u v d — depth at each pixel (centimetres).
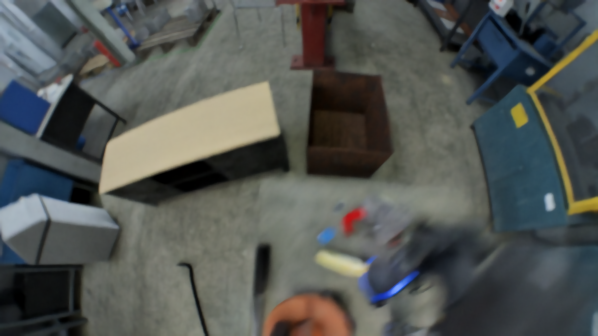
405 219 27.3
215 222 118.1
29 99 52.6
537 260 5.7
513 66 88.5
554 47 61.0
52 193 80.0
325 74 104.6
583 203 40.7
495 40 94.7
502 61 93.8
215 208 120.9
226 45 175.1
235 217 118.9
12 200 48.3
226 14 202.0
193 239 114.7
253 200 122.0
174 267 108.7
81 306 93.2
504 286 5.8
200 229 116.8
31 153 58.7
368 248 46.2
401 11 198.6
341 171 114.5
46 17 192.9
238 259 110.8
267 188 51.7
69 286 88.2
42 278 66.3
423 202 49.2
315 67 153.3
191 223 118.0
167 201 123.1
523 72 88.6
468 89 151.0
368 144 126.9
